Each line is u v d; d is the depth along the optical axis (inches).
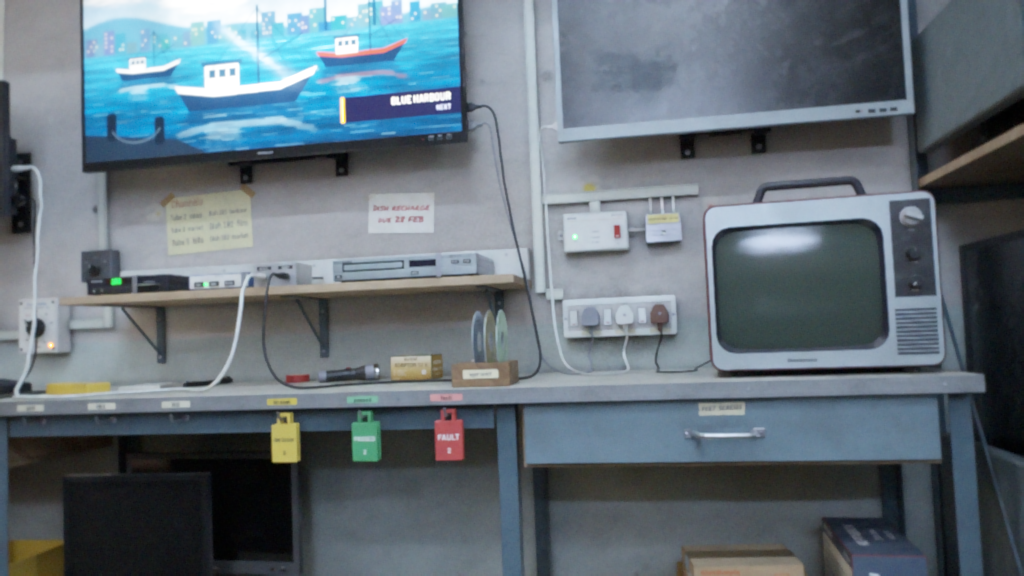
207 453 72.25
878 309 53.51
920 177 67.32
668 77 65.77
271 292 66.40
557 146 73.30
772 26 64.50
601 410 54.16
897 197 53.14
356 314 75.95
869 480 67.21
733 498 69.08
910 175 67.80
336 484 75.49
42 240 82.36
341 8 71.23
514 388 54.54
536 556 71.41
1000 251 58.37
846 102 63.26
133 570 64.69
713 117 64.95
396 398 55.98
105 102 75.02
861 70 63.16
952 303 66.73
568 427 54.50
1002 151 52.71
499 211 73.97
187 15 73.91
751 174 70.12
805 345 54.51
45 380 81.52
